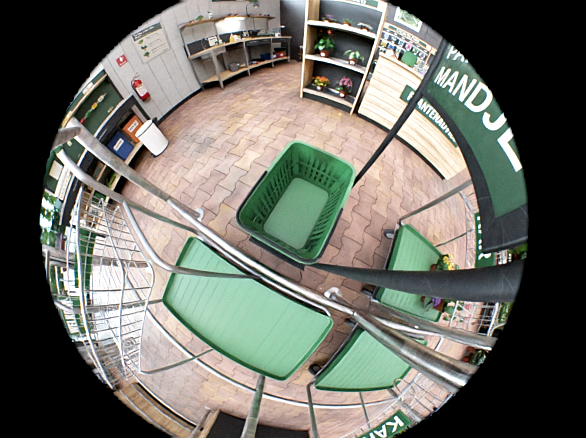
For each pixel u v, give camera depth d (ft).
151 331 1.956
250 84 5.007
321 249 1.336
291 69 5.979
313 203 2.225
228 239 2.780
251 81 5.182
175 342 1.202
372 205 2.964
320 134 3.598
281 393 1.623
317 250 1.388
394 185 3.137
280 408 1.344
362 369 1.352
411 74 1.145
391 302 1.761
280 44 5.867
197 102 4.759
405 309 1.681
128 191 3.294
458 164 2.091
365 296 2.404
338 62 2.194
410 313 1.622
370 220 2.863
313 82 3.977
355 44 1.473
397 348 0.509
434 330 0.463
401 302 1.737
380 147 1.065
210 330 1.680
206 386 1.527
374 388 1.032
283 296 1.785
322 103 4.212
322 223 1.772
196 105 4.635
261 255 2.692
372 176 3.195
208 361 1.901
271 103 4.179
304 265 2.476
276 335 1.697
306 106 4.097
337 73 3.083
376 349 1.486
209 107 4.388
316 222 2.121
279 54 5.716
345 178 1.774
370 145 3.541
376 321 0.980
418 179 3.245
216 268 1.995
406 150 3.617
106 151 0.493
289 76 5.348
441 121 1.625
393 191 3.082
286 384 1.753
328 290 2.463
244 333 1.694
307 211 2.189
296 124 3.732
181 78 3.461
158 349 1.768
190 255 2.044
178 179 3.253
